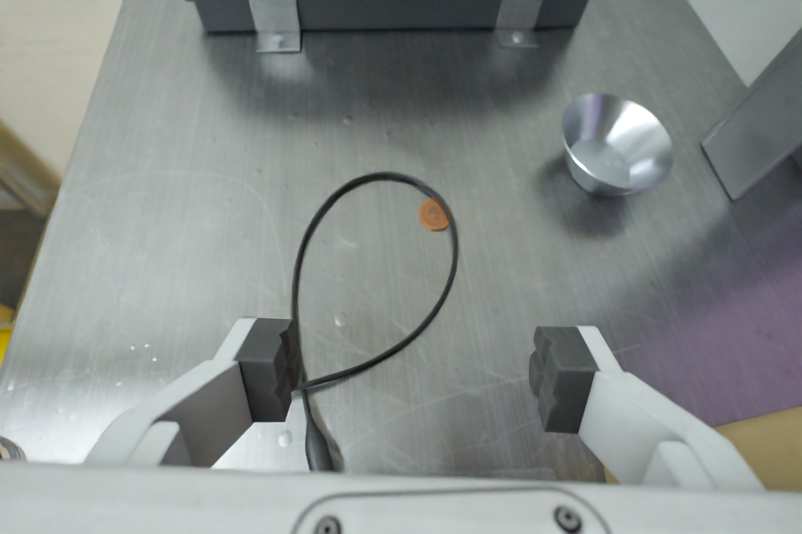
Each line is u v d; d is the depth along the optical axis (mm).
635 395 79
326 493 54
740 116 298
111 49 338
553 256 277
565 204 297
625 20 406
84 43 873
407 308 253
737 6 380
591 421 90
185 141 300
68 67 911
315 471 197
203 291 249
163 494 54
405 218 282
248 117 314
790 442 119
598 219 293
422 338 245
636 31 399
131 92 318
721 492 55
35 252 1127
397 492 54
